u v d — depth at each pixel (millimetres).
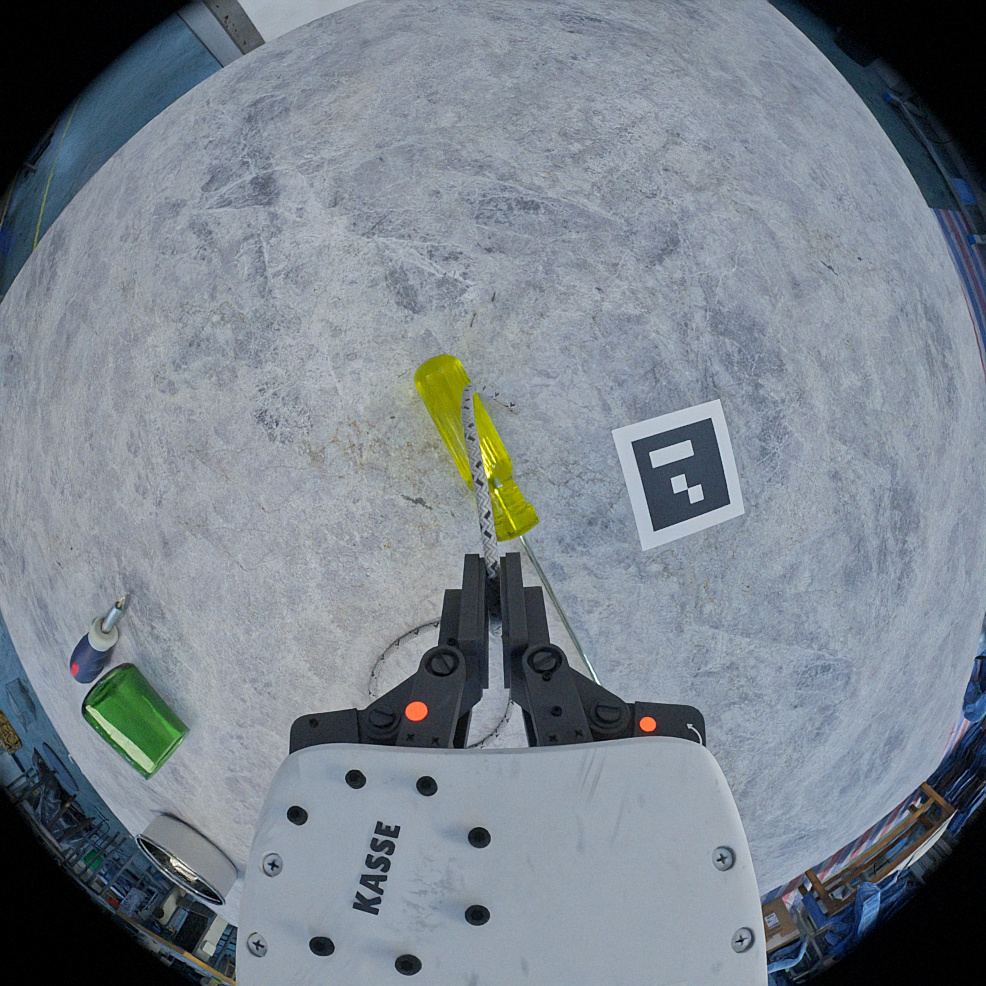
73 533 240
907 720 249
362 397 221
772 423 217
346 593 236
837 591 229
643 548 228
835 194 189
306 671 244
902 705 245
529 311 213
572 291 211
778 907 1150
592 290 211
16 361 219
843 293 202
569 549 229
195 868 232
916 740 254
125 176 194
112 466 230
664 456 221
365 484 227
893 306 200
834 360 209
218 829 283
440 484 226
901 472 217
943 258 185
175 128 189
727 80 178
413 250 209
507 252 209
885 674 239
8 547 250
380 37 180
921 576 227
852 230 193
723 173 195
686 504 224
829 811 265
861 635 234
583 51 181
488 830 51
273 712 251
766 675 238
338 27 175
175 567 238
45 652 267
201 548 235
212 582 238
